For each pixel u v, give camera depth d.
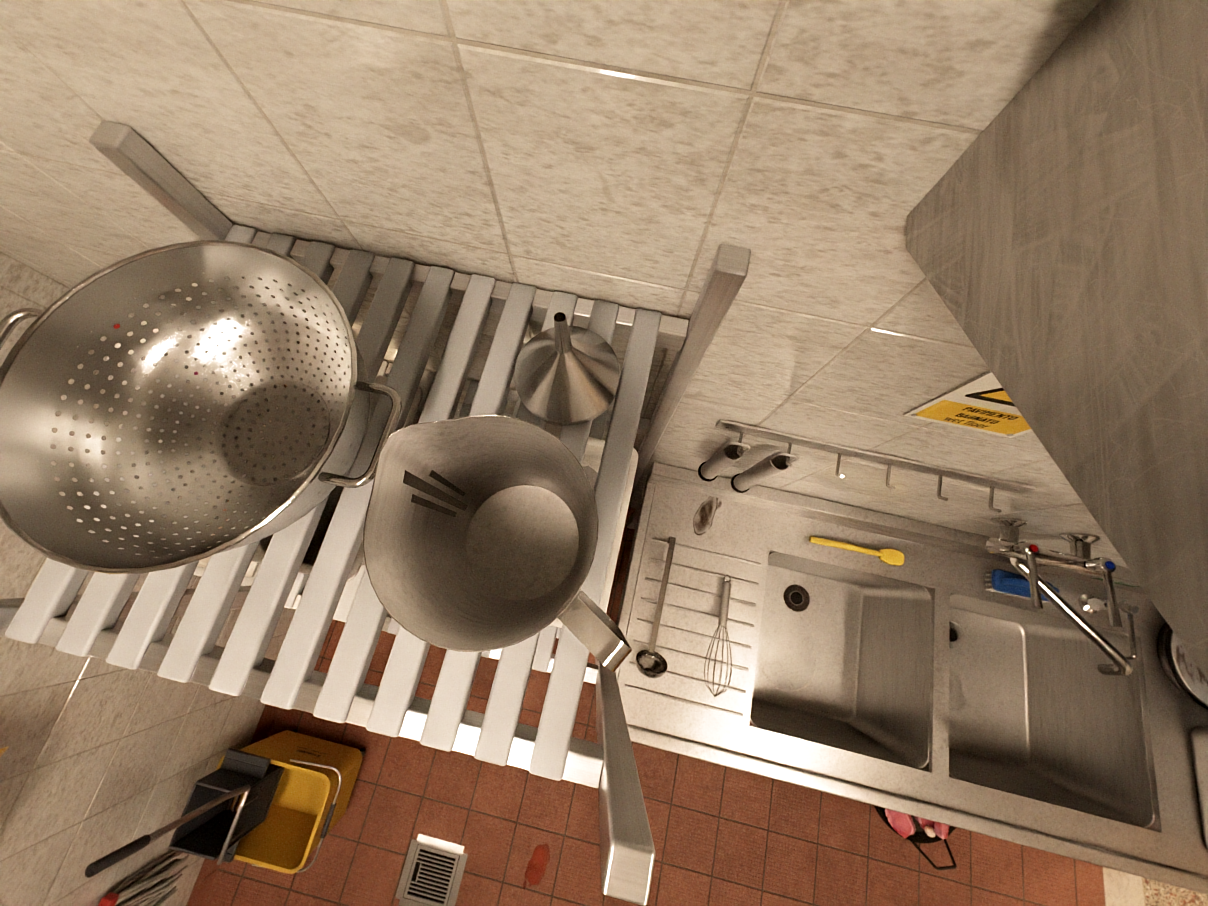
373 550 0.281
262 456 0.442
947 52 0.238
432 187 0.415
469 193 0.412
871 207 0.333
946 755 1.085
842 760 1.080
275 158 0.427
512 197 0.404
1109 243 0.177
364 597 0.425
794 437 0.777
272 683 0.404
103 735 1.188
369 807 1.796
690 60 0.268
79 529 0.343
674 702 1.111
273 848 1.523
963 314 0.248
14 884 1.064
